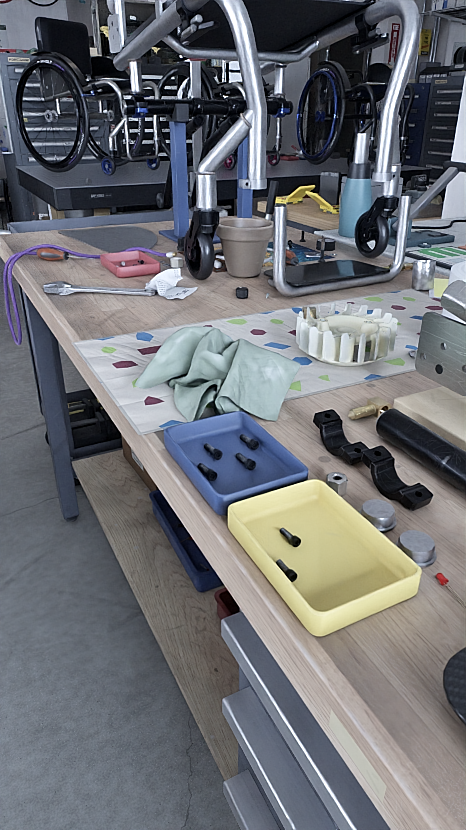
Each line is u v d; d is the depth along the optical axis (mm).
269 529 463
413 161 6049
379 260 1282
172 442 546
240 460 546
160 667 1409
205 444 567
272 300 1015
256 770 571
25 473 2145
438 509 492
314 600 397
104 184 2956
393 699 334
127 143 3236
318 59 8122
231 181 3230
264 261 1231
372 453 519
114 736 1255
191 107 1334
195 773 1187
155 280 1025
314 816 522
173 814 1118
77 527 1873
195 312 954
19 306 3908
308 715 478
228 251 1120
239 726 597
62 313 946
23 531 1854
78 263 1243
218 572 477
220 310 964
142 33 1139
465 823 277
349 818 409
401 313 952
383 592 381
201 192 1012
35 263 1241
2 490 2050
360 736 320
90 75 3551
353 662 356
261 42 1312
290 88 5643
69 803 1134
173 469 544
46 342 1602
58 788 1159
